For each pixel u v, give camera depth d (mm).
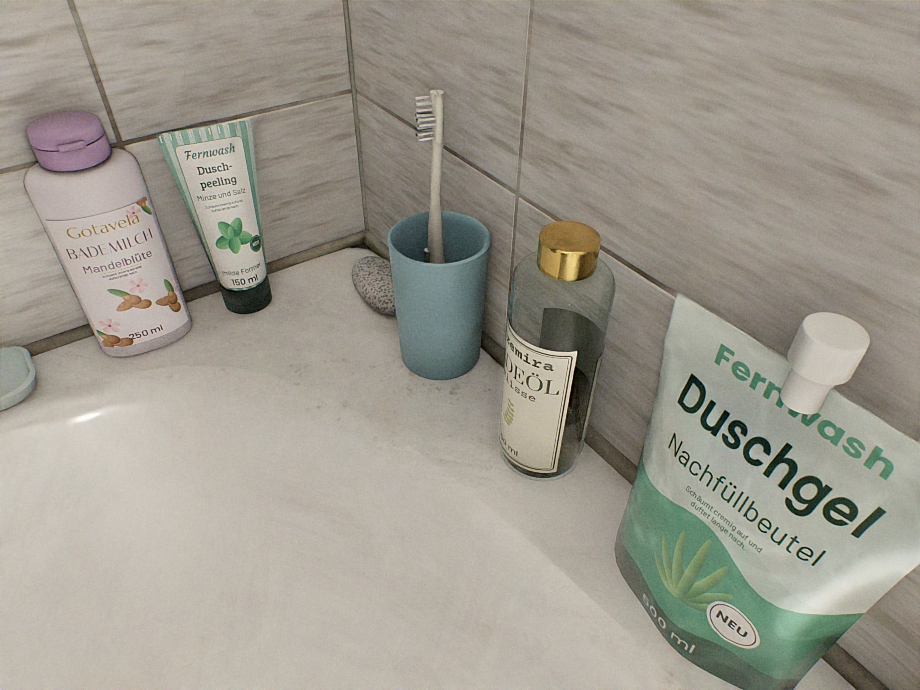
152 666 485
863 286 252
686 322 278
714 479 277
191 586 493
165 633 488
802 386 234
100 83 431
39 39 398
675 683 323
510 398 379
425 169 493
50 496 456
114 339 478
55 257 474
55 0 393
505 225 435
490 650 408
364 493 449
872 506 234
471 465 422
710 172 289
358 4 482
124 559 476
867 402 269
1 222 441
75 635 463
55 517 457
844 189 244
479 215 456
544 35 340
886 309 248
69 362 489
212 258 503
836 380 224
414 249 464
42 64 406
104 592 471
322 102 529
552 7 328
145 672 483
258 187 537
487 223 452
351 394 468
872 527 234
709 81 272
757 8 245
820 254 262
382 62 485
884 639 309
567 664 358
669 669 328
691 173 297
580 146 349
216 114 485
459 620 423
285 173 544
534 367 349
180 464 483
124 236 436
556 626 358
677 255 323
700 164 292
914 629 293
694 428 281
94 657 468
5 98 405
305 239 592
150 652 484
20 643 447
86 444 465
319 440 459
